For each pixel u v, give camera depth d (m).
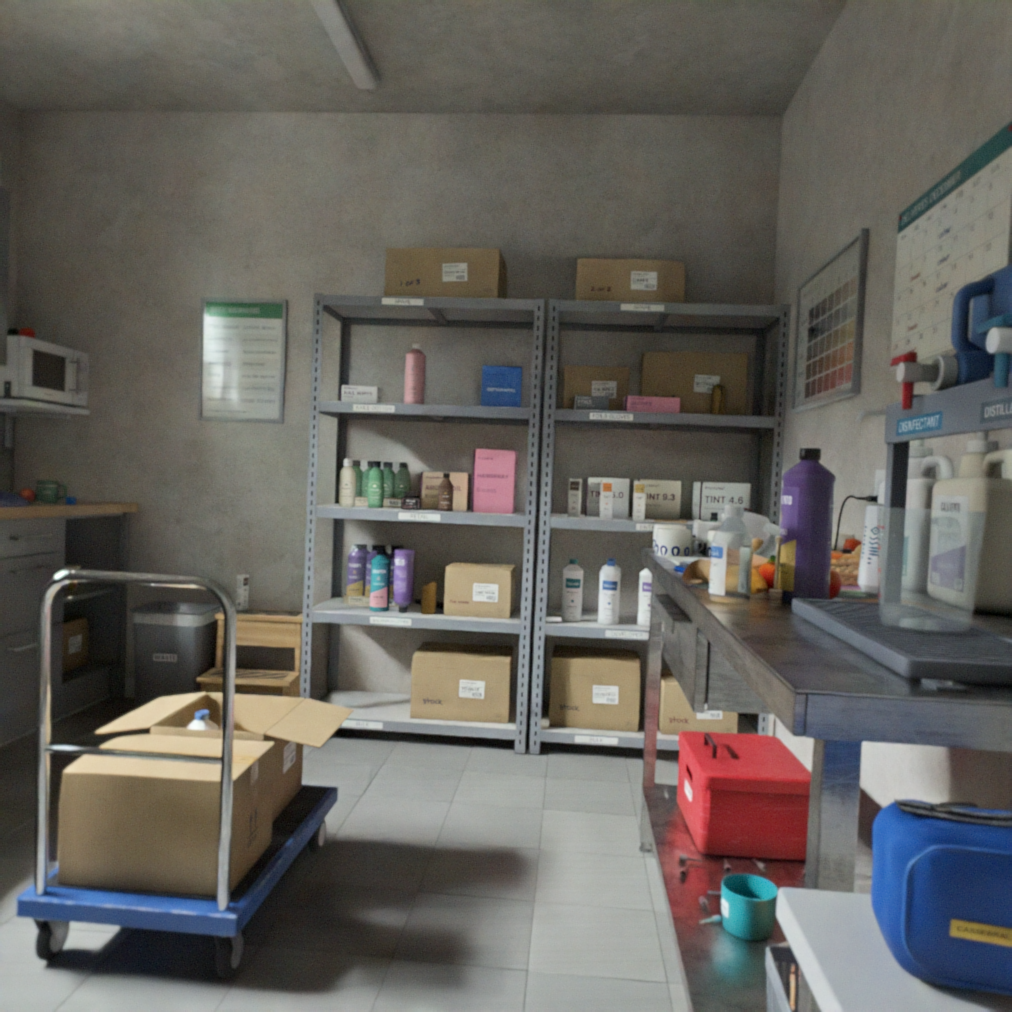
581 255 3.646
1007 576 1.300
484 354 3.694
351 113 3.712
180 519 3.832
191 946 1.874
